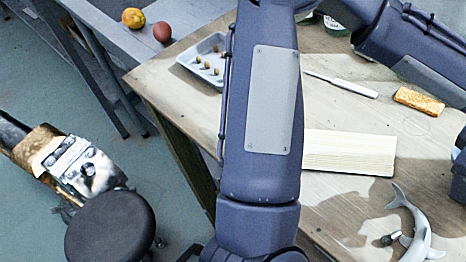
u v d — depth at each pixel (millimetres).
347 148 871
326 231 791
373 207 816
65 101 2221
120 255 1141
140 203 1221
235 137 384
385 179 846
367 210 812
